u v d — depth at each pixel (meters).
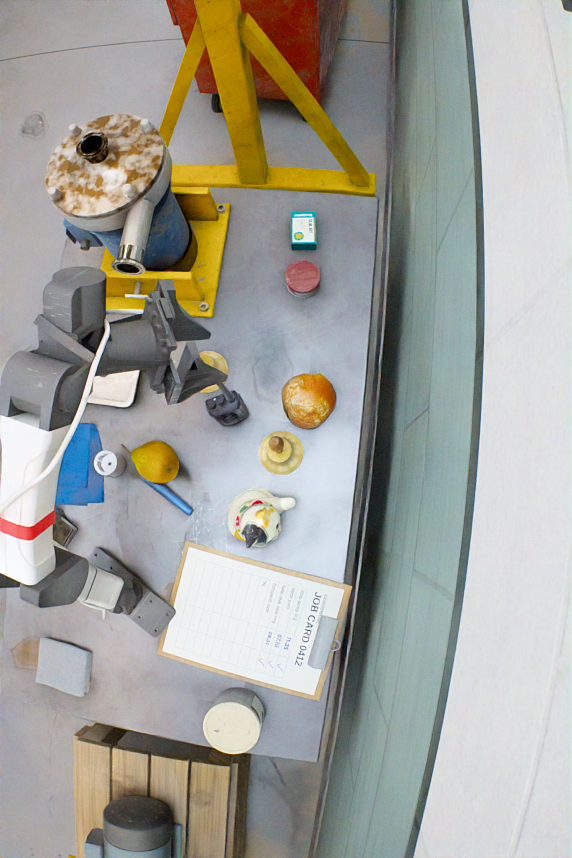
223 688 0.959
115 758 1.187
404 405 0.961
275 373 1.026
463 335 0.545
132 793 1.170
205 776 1.162
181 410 1.034
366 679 0.976
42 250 1.807
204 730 0.865
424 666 0.534
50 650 0.979
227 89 1.209
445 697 0.432
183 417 1.032
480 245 0.489
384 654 0.814
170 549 1.002
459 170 0.591
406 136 1.210
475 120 0.507
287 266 1.052
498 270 0.425
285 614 0.962
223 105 1.274
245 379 1.030
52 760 1.570
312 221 1.028
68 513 1.031
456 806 0.336
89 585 0.732
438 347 0.681
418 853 0.394
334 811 1.090
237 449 1.014
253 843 1.474
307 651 0.949
